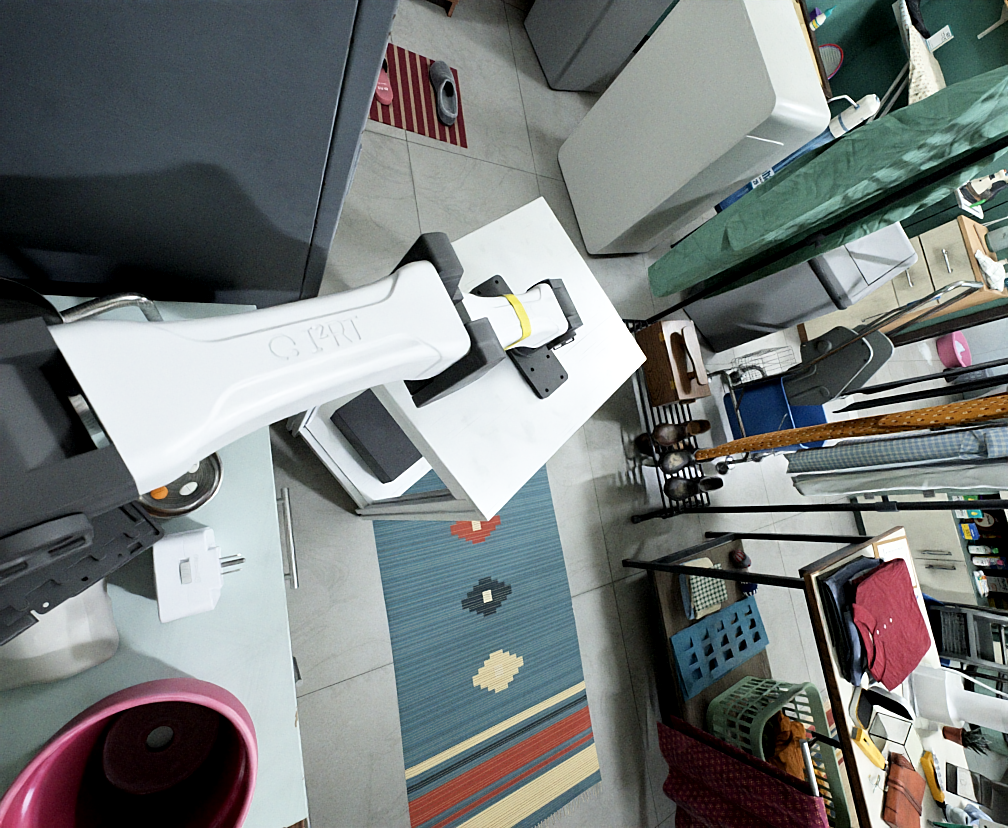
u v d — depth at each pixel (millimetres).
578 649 1617
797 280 1889
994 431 910
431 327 259
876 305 2503
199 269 471
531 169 1955
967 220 2214
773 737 1615
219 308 479
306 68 276
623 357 796
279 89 287
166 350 176
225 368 188
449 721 1340
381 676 1273
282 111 303
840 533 2695
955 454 987
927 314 1690
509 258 706
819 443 1997
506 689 1449
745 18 1301
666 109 1560
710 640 1717
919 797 1162
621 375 784
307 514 1256
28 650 316
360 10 249
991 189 2248
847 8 2503
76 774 335
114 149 311
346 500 1315
